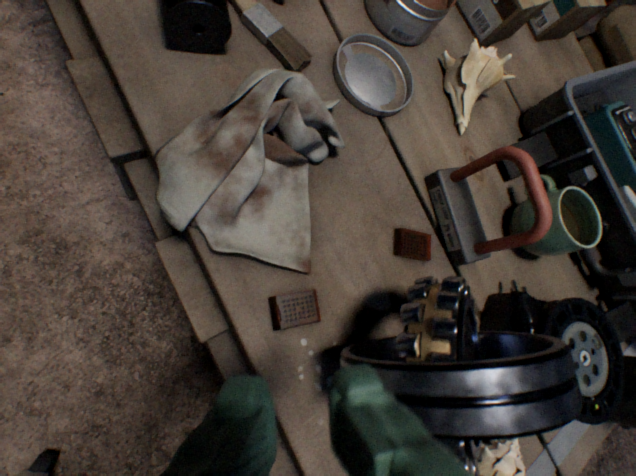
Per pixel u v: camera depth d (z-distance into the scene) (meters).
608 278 0.420
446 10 0.366
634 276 0.377
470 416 0.162
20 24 0.751
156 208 0.313
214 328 0.293
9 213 0.669
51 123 0.731
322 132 0.315
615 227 0.392
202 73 0.298
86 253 0.702
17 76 0.726
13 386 0.615
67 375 0.647
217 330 0.293
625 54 1.192
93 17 0.273
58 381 0.640
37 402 0.622
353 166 0.336
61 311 0.665
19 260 0.658
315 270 0.297
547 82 0.501
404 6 0.355
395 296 0.322
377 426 0.095
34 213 0.684
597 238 0.348
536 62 0.501
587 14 0.489
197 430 0.100
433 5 0.379
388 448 0.086
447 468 0.080
